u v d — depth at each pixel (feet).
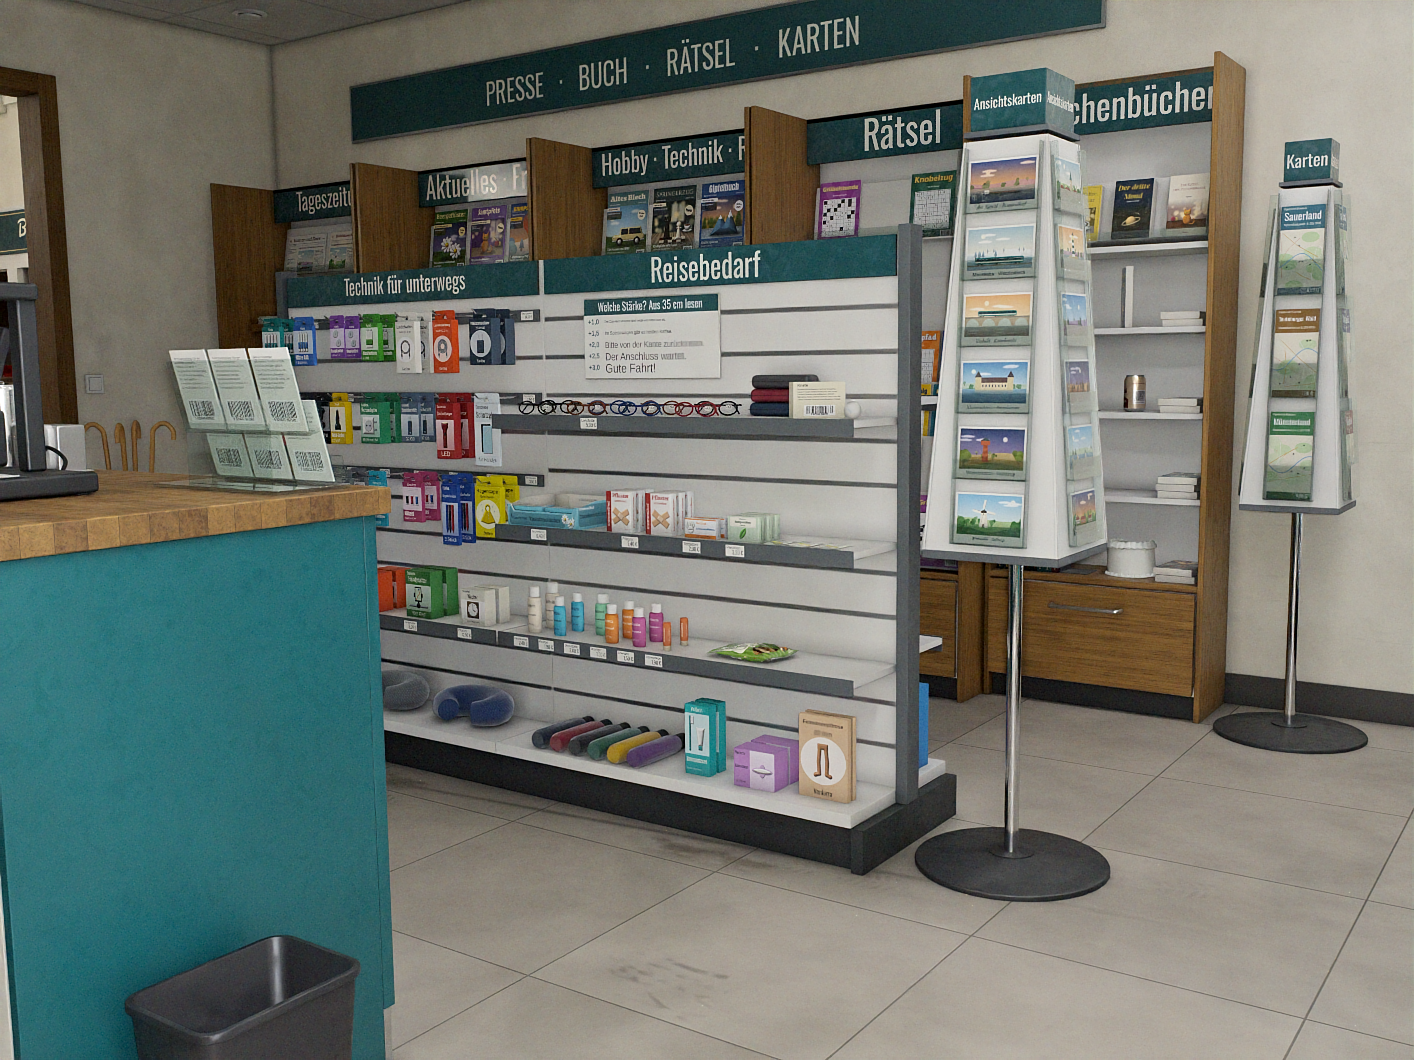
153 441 19.644
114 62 19.644
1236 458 13.858
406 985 7.876
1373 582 13.237
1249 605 13.933
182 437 20.913
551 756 11.084
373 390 12.964
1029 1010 7.486
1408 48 12.595
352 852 6.652
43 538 5.235
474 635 11.530
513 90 18.875
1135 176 14.089
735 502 10.677
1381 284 12.927
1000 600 14.372
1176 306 13.985
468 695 12.163
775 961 8.138
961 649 14.218
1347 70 12.906
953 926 8.615
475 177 19.016
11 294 6.301
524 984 7.871
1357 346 13.102
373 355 12.253
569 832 10.440
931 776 10.560
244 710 6.083
